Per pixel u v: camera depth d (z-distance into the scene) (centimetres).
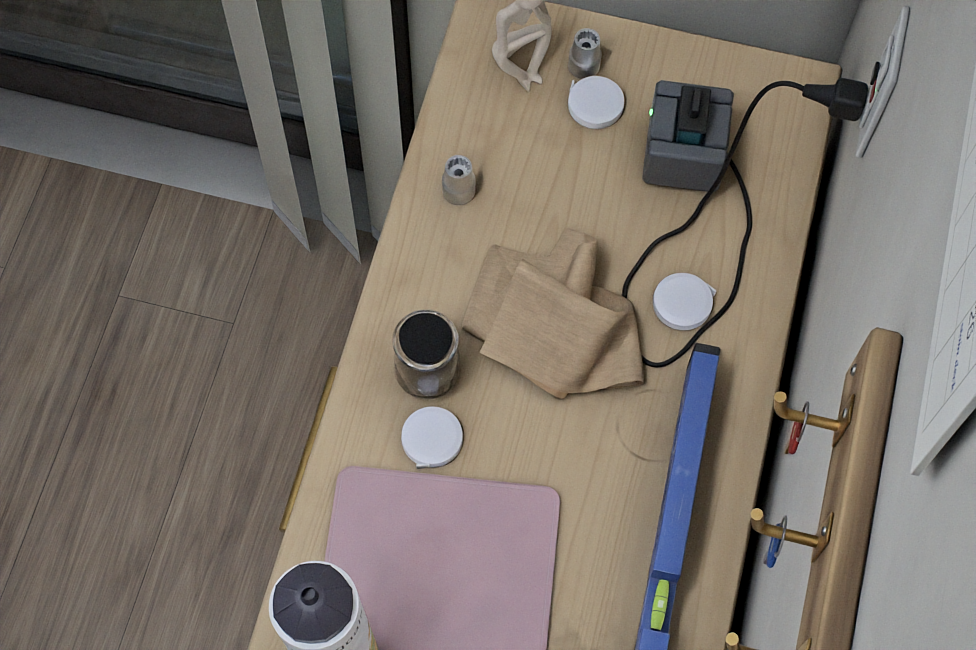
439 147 145.6
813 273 143.0
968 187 72.7
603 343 132.8
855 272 113.7
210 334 231.7
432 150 145.5
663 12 172.1
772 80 148.5
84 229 238.7
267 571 217.4
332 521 130.8
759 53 149.7
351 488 131.9
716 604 128.5
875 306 99.9
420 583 128.7
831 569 81.3
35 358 230.2
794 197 143.5
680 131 138.1
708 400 130.0
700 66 149.1
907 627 67.9
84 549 218.7
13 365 229.8
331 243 237.7
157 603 215.7
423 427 133.3
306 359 230.1
